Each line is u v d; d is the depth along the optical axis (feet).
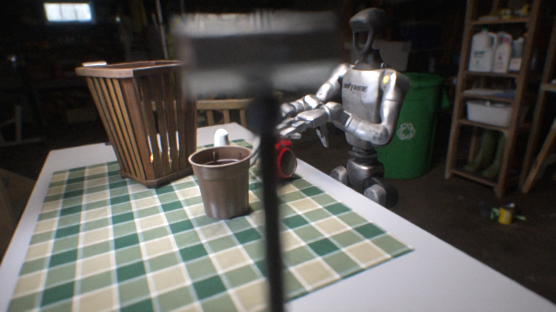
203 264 2.366
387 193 4.136
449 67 16.454
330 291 2.071
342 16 15.745
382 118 3.646
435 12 19.240
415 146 9.693
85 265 2.412
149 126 3.346
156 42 19.887
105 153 4.857
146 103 3.251
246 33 0.596
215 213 2.914
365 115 3.995
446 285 2.077
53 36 19.232
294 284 2.138
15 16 18.218
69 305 2.048
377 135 3.573
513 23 8.924
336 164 11.494
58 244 2.681
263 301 2.012
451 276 2.151
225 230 2.773
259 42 0.601
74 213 3.163
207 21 22.869
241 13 23.811
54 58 19.506
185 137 4.060
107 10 20.019
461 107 9.314
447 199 8.813
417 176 10.120
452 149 9.672
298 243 2.557
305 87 17.020
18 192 8.321
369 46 3.824
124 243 2.655
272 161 0.691
